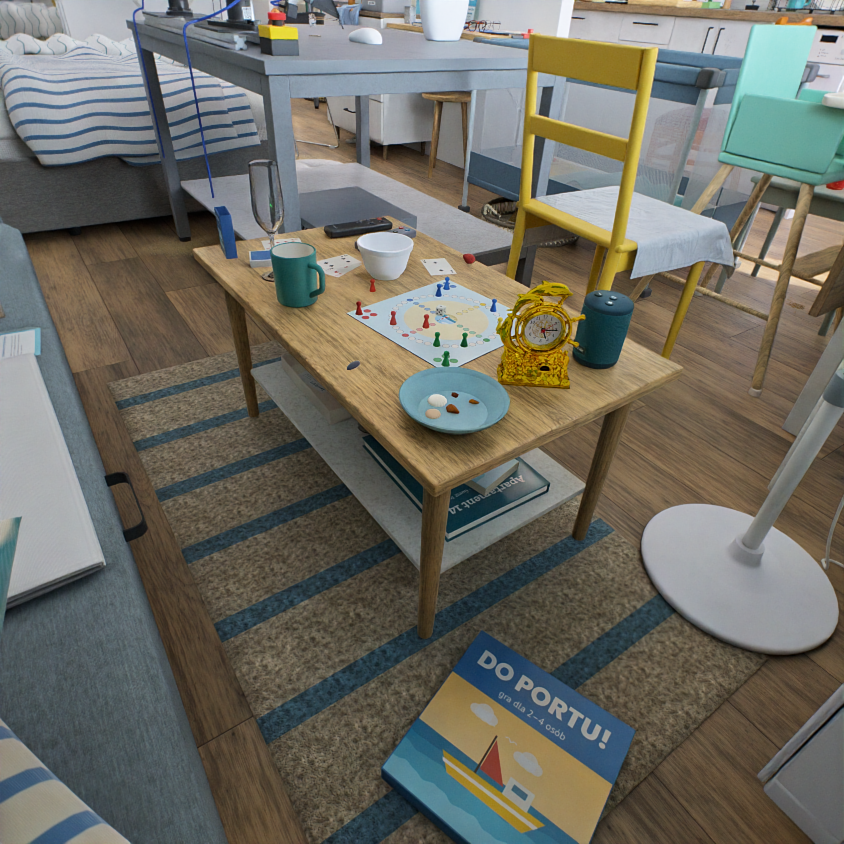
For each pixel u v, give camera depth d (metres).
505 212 2.967
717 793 0.838
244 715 0.893
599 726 0.869
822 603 1.082
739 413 1.623
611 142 1.283
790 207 1.961
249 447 1.400
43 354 0.948
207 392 1.578
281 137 1.342
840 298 1.410
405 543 0.994
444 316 1.045
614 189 1.777
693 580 1.099
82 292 2.040
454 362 0.916
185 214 2.419
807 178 1.502
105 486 0.792
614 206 1.633
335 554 1.148
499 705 0.887
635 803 0.822
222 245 1.222
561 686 0.916
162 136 2.224
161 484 1.284
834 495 1.366
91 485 0.725
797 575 1.122
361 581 1.099
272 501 1.258
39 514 0.642
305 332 0.976
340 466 1.146
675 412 1.613
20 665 0.517
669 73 1.884
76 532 0.625
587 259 2.537
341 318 1.024
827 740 0.626
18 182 2.224
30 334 0.980
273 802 0.801
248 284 1.120
